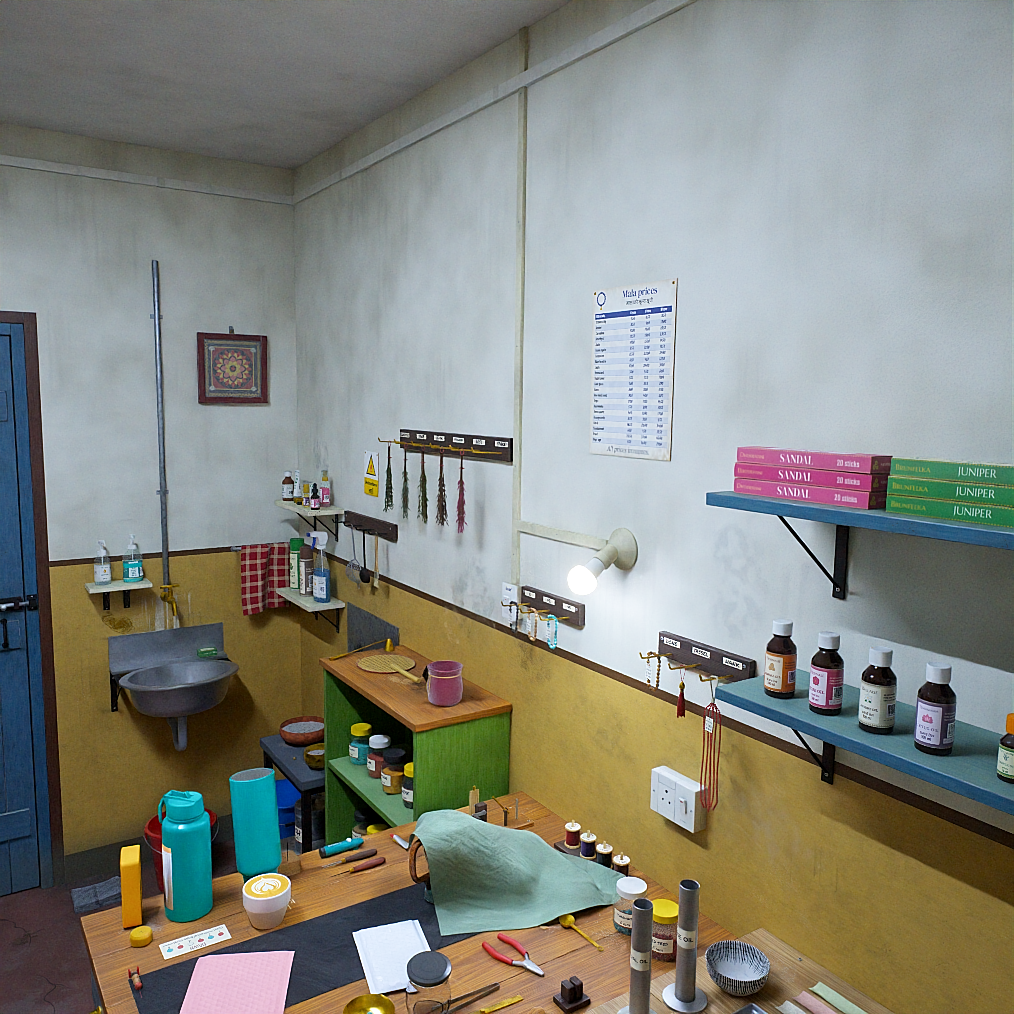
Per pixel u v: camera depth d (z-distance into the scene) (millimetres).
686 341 1689
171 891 1674
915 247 1289
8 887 3135
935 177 1258
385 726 2775
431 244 2513
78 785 3213
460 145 2349
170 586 3243
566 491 2039
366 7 1970
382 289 2798
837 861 1465
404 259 2659
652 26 1719
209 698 3137
